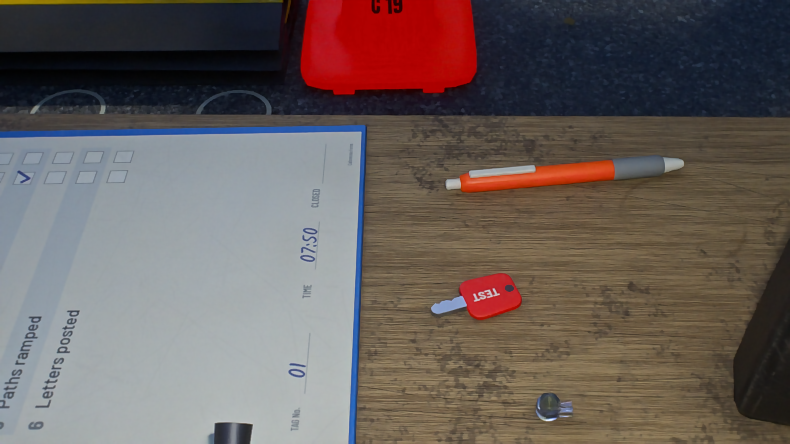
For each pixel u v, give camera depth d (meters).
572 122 0.517
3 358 0.401
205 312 0.417
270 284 0.428
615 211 0.465
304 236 0.450
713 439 0.369
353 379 0.390
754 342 0.357
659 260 0.440
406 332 0.413
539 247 0.448
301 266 0.436
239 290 0.426
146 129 0.516
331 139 0.503
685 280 0.431
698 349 0.402
